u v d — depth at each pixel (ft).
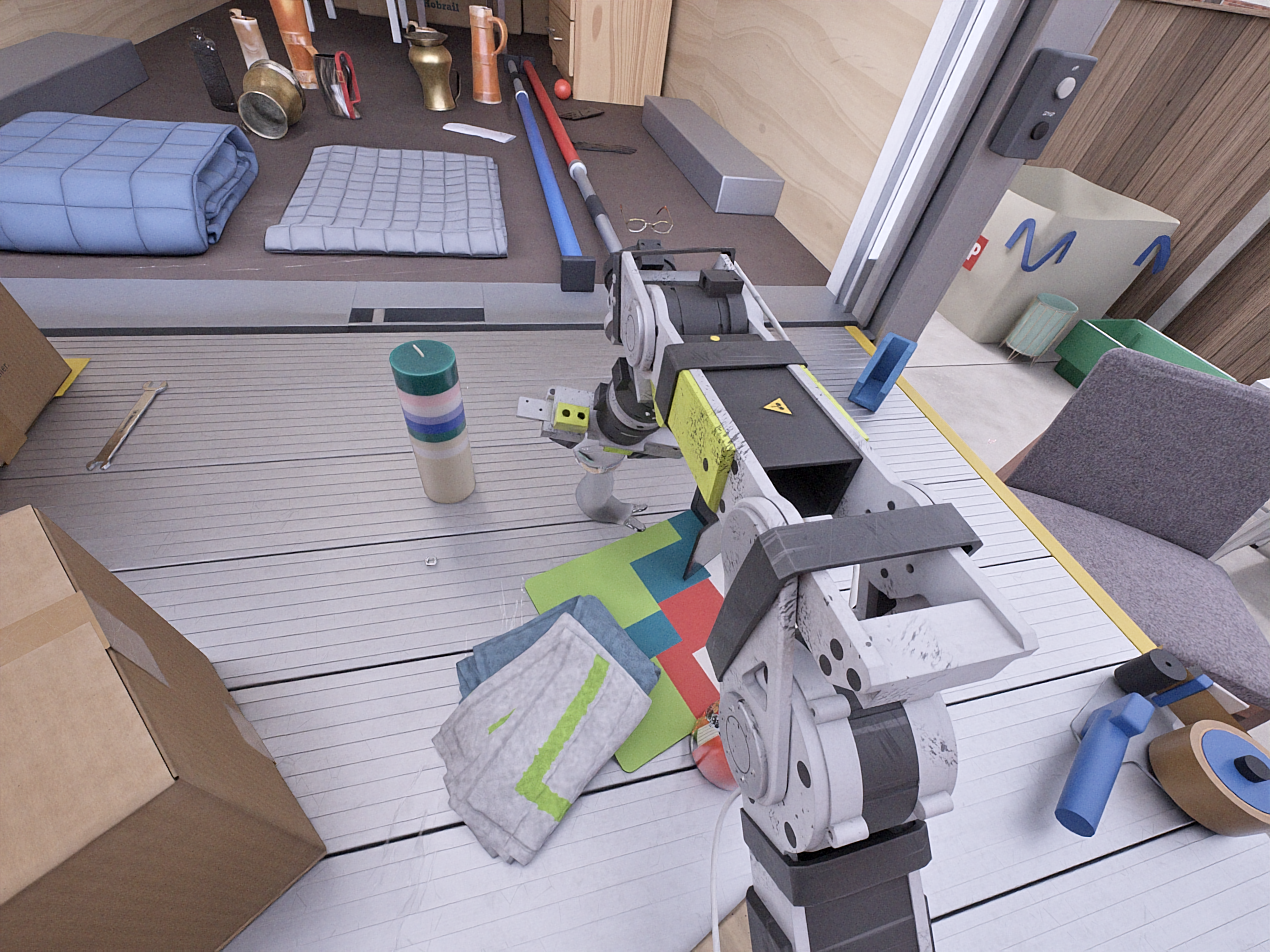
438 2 9.844
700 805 1.519
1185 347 9.464
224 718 1.272
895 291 3.455
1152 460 4.128
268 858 1.130
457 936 1.263
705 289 1.025
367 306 3.074
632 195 4.951
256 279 3.117
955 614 0.551
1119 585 3.725
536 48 9.657
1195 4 8.893
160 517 1.940
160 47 6.351
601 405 1.495
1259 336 8.540
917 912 0.721
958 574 0.596
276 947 1.207
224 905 1.101
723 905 1.367
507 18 10.239
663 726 1.643
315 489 2.120
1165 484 4.163
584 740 1.465
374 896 1.293
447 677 1.678
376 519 2.059
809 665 0.667
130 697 0.856
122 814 0.753
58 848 0.718
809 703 0.623
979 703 1.857
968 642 0.527
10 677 0.850
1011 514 2.565
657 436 1.680
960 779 1.665
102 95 4.732
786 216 4.870
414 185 4.266
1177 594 3.762
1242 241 8.562
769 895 0.737
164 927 0.983
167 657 1.185
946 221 3.003
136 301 2.816
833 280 4.014
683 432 0.858
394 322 2.997
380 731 1.546
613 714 1.508
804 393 0.848
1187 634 3.469
